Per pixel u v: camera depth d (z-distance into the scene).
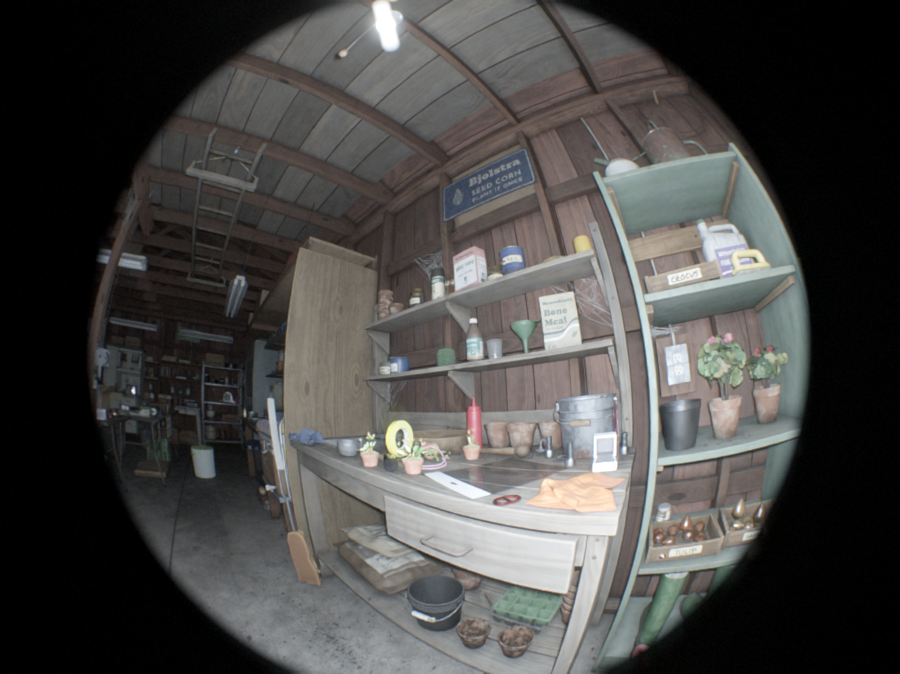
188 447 3.031
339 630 0.599
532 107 1.201
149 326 2.617
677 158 0.464
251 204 1.628
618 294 0.850
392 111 1.218
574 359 0.956
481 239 1.435
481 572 0.392
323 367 1.485
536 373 1.148
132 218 0.777
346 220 2.382
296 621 0.575
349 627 0.635
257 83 0.694
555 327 0.899
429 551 0.481
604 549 0.304
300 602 0.725
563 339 0.880
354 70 0.849
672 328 0.774
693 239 0.631
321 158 1.515
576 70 0.848
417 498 0.552
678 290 0.456
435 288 1.310
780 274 0.240
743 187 0.318
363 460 0.757
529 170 1.155
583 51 0.654
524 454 0.783
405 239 1.896
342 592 0.904
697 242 0.620
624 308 0.878
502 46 0.739
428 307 1.265
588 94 0.962
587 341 1.012
